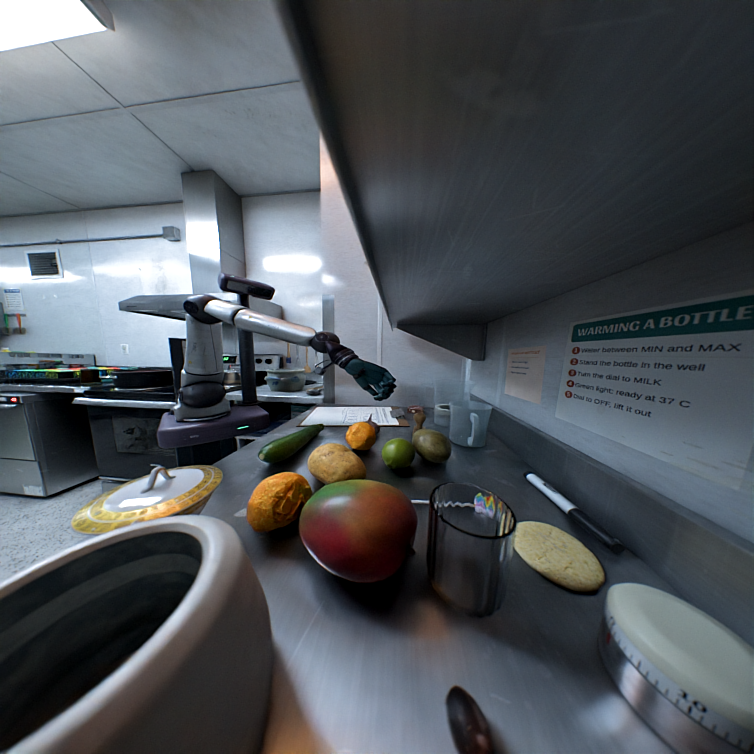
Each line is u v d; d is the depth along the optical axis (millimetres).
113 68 827
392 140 104
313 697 123
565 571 190
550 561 199
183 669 74
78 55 792
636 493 215
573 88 83
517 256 223
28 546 948
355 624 156
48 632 103
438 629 154
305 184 1379
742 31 68
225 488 313
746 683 100
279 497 226
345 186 117
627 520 222
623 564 204
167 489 206
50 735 57
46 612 102
